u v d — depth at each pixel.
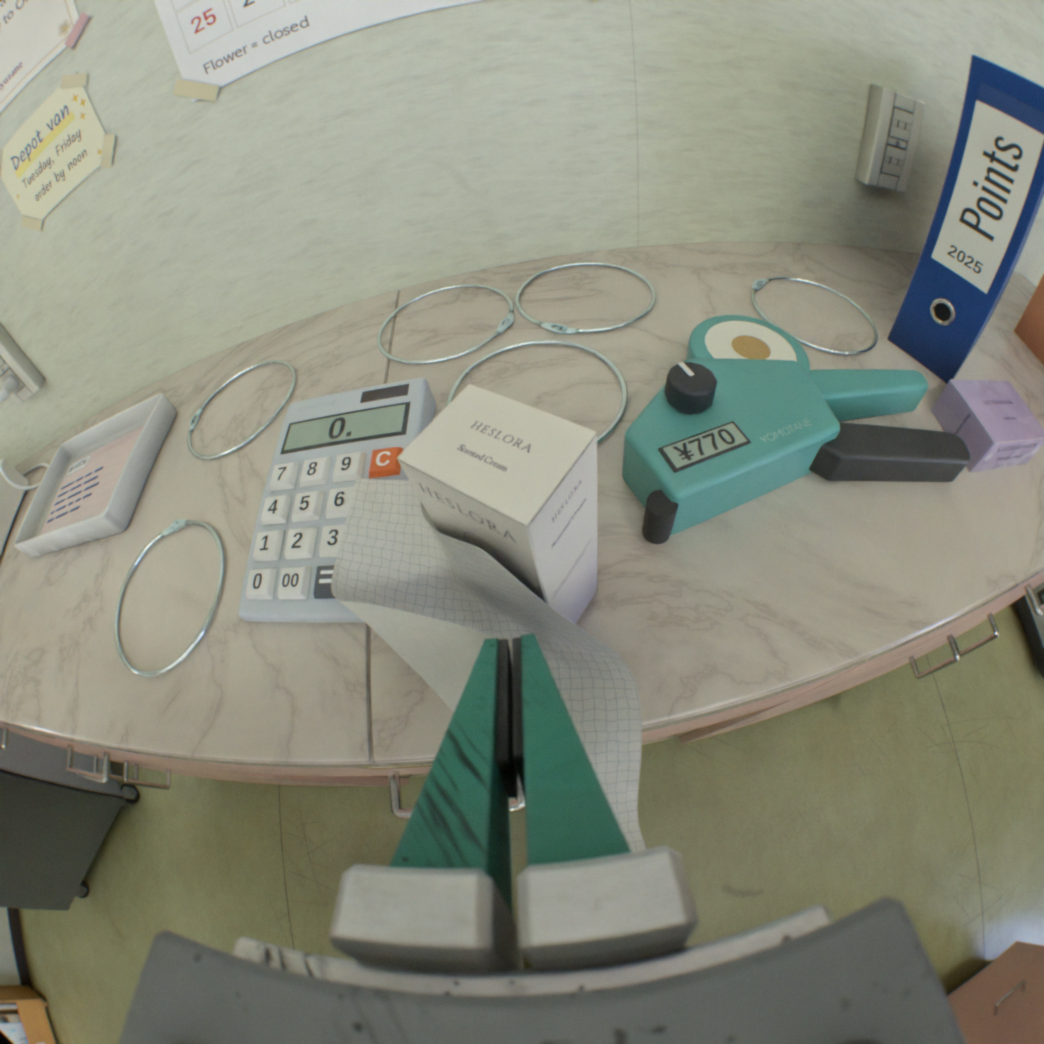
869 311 0.320
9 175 0.145
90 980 0.461
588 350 0.311
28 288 0.254
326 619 0.216
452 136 0.294
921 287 0.238
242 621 0.231
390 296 0.407
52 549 0.289
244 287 0.368
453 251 0.390
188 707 0.203
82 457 0.359
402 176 0.317
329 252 0.363
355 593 0.201
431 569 0.222
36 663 0.227
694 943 0.660
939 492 0.215
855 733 0.852
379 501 0.230
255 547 0.233
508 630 0.203
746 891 0.708
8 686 0.216
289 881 0.809
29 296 0.261
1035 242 0.327
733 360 0.238
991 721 0.746
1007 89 0.077
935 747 0.769
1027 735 0.677
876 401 0.230
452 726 0.069
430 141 0.294
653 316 0.332
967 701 0.801
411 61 0.229
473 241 0.385
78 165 0.188
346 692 0.203
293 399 0.337
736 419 0.213
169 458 0.329
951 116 0.222
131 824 0.866
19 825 0.470
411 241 0.373
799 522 0.221
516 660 0.087
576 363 0.309
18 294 0.251
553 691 0.075
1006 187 0.127
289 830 0.889
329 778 0.586
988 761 0.691
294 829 0.891
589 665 0.187
